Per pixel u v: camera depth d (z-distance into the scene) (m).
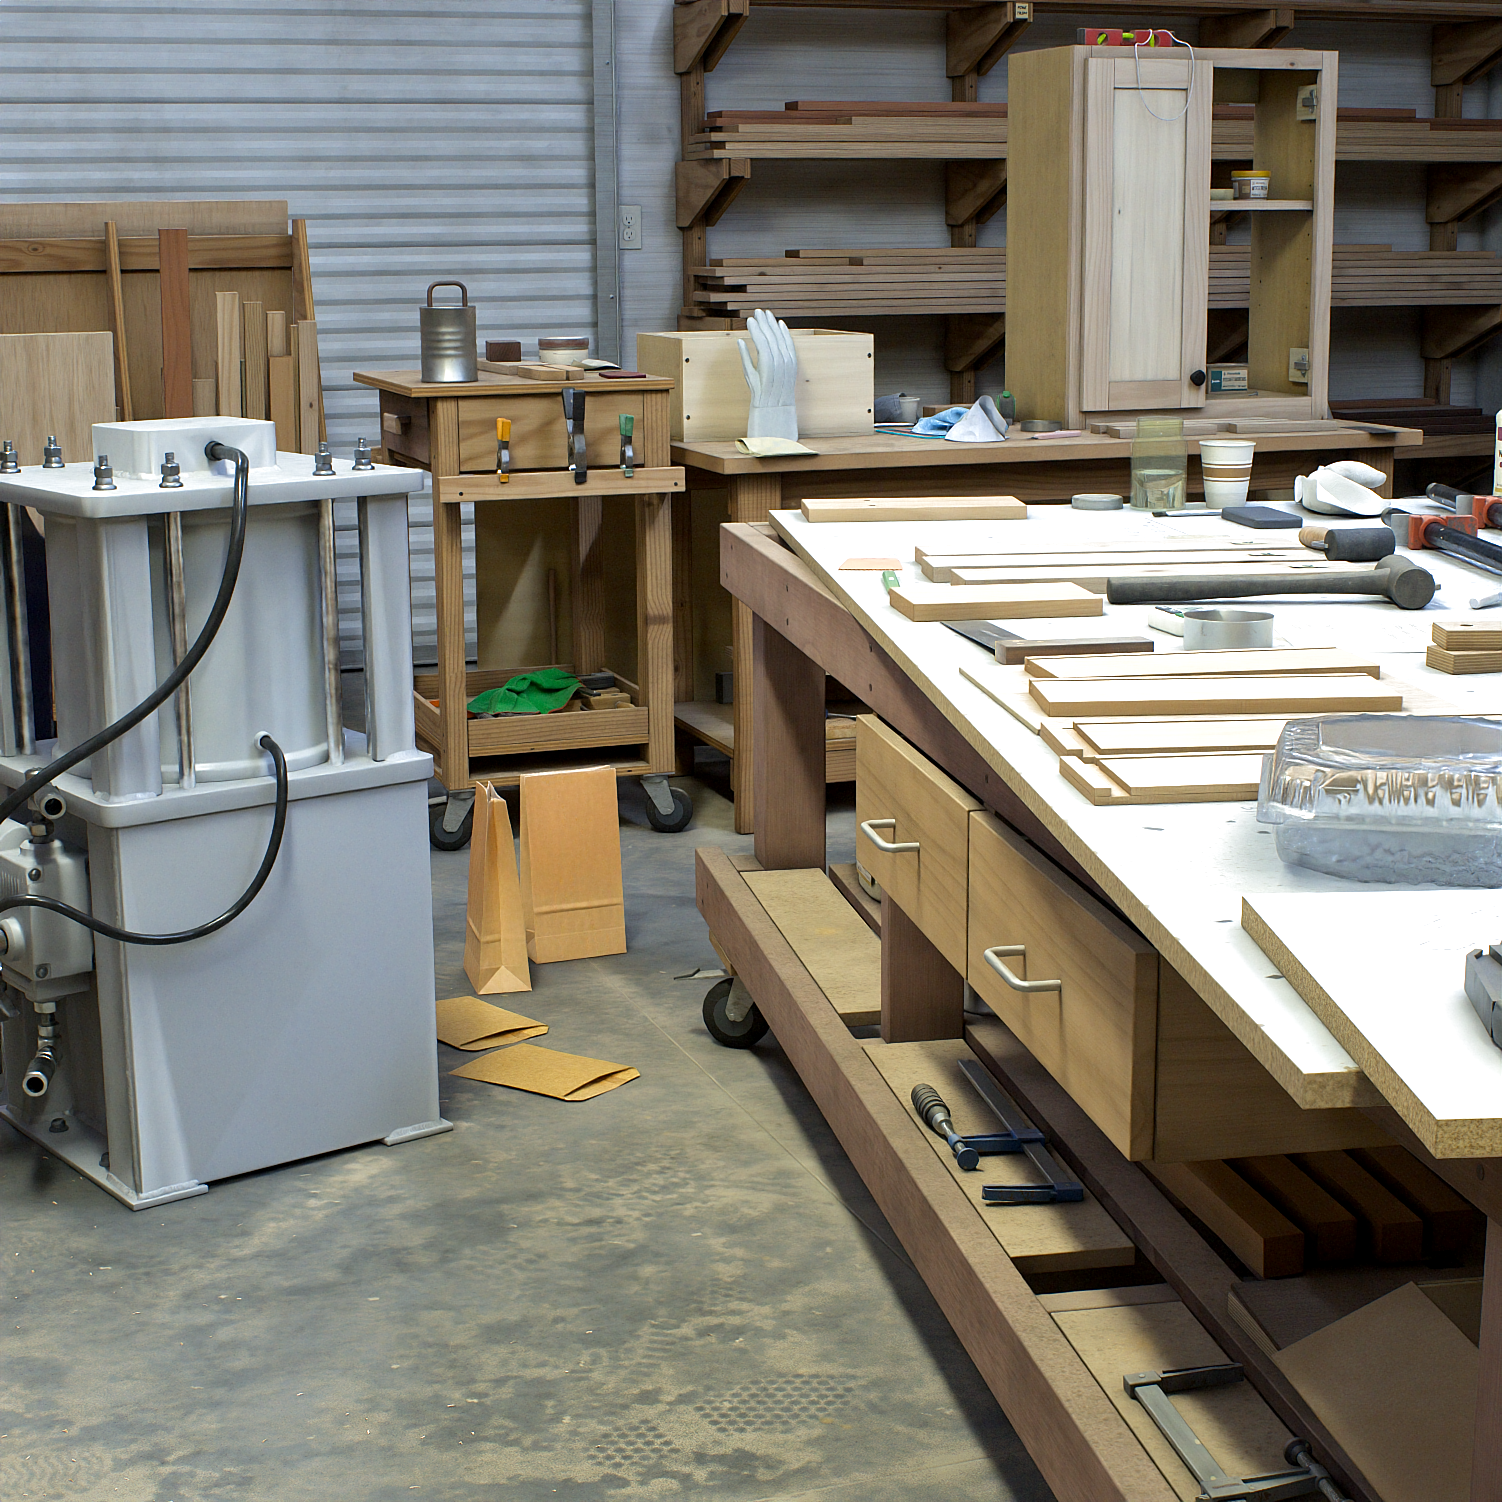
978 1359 2.200
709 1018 3.557
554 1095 3.356
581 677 4.996
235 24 6.238
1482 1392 1.406
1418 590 2.624
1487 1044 1.188
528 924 4.018
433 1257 2.845
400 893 3.149
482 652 5.229
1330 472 3.499
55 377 5.174
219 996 3.015
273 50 6.282
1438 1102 1.111
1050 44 7.009
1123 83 5.013
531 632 5.255
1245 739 1.921
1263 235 5.482
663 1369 2.561
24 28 6.068
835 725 4.874
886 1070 2.722
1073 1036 1.959
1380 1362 1.738
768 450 4.658
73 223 5.458
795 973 3.075
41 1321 2.681
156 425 3.063
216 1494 2.311
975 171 6.791
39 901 2.855
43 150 6.128
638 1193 3.029
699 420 4.920
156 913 2.947
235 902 3.009
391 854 3.133
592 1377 2.545
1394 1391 1.700
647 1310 2.702
